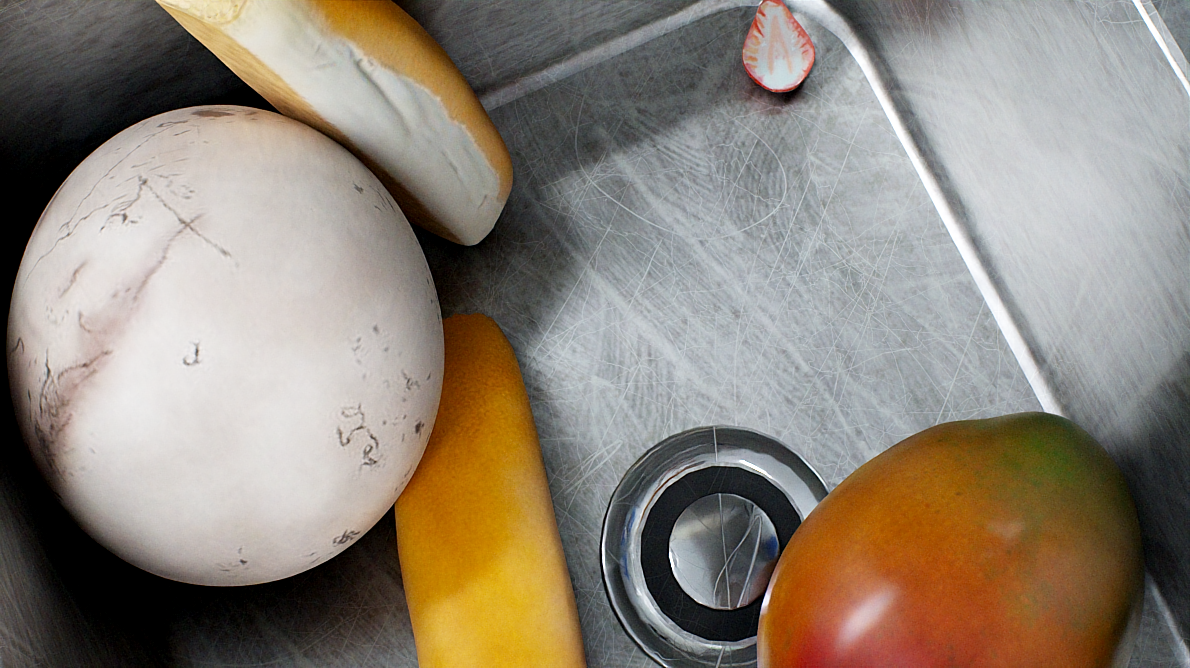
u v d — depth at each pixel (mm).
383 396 508
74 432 491
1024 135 583
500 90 675
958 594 509
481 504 575
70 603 515
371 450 512
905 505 527
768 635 540
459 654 560
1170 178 506
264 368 487
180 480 495
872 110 671
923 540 517
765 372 637
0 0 519
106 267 486
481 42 646
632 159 667
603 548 615
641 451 628
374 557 617
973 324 641
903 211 657
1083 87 535
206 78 593
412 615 572
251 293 484
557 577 571
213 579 525
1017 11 557
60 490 509
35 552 502
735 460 625
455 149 587
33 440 506
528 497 579
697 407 633
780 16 676
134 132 535
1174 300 528
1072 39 531
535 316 646
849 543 526
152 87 584
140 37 560
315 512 513
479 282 651
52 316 492
